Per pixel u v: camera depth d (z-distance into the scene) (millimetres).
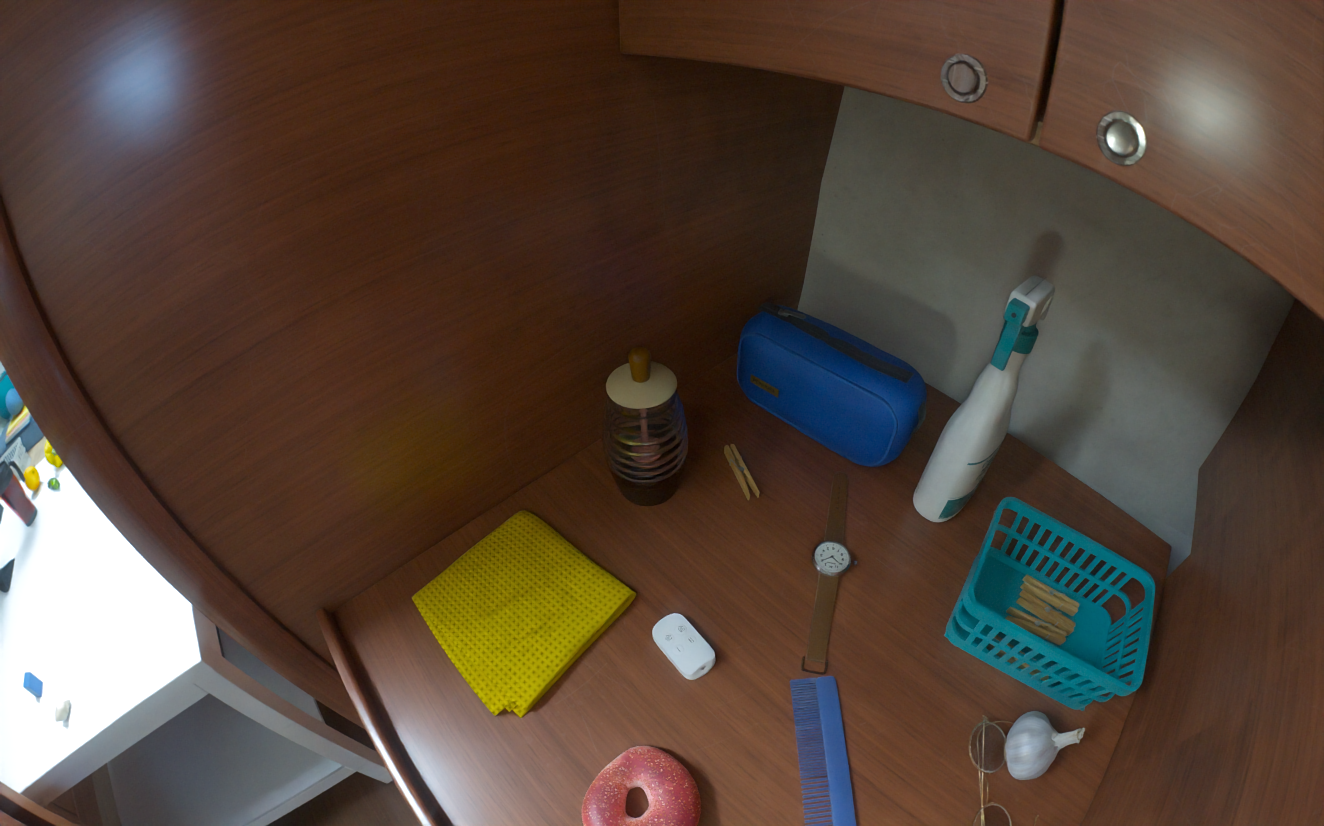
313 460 359
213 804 633
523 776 344
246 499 322
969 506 539
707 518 536
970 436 448
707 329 660
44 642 366
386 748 328
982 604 447
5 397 873
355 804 908
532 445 542
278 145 234
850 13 228
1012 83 189
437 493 476
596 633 440
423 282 366
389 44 250
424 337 390
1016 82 187
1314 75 63
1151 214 430
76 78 98
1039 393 622
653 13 321
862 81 248
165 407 242
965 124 531
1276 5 61
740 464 574
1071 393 591
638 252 512
